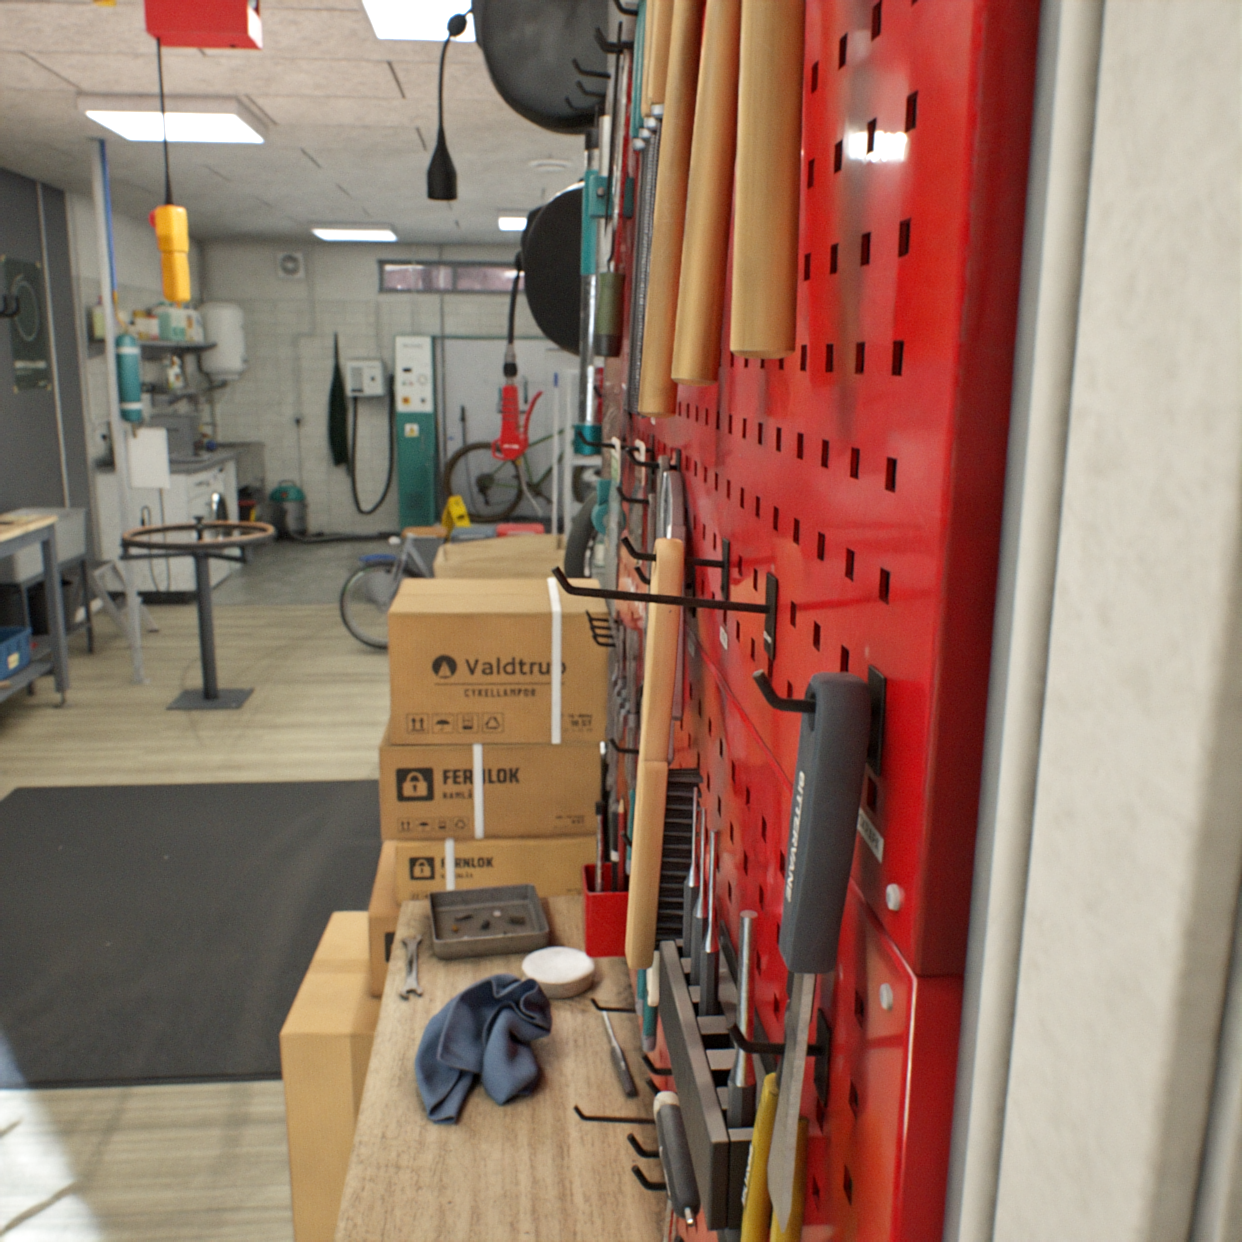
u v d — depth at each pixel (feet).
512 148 18.443
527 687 5.887
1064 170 0.906
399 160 19.662
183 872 12.397
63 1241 7.224
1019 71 1.057
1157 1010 0.795
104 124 15.508
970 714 1.190
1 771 15.378
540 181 21.898
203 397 33.913
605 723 5.967
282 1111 8.524
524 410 35.581
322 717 17.846
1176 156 0.760
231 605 25.692
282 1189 7.719
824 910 1.370
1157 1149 0.805
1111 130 0.842
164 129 8.911
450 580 6.582
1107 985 0.863
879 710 1.335
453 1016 3.888
